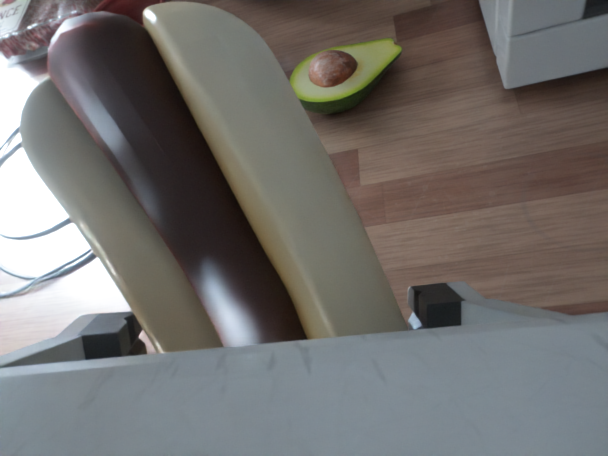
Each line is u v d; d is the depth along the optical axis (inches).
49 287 16.47
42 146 3.90
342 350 2.76
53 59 3.58
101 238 4.16
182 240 4.10
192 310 4.55
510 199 12.66
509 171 13.05
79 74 3.56
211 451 1.98
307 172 3.84
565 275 11.31
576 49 12.41
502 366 2.47
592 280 11.07
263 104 3.62
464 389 2.29
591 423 1.98
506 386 2.29
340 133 15.63
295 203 3.76
